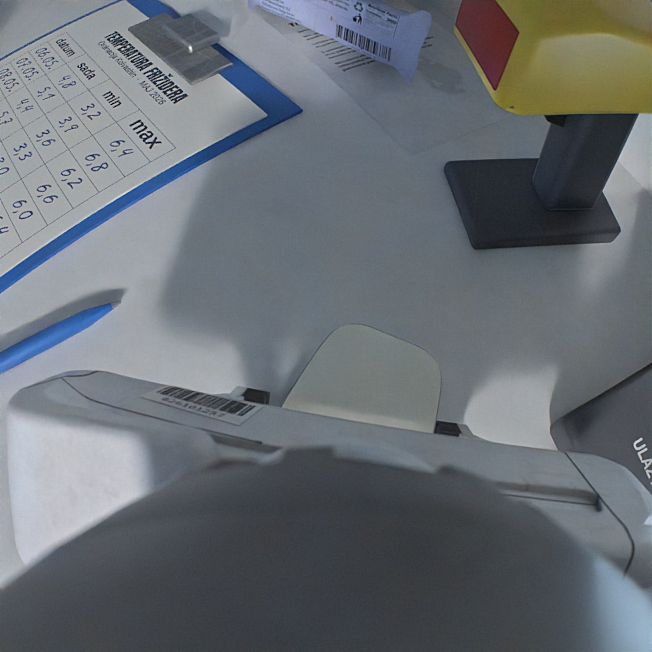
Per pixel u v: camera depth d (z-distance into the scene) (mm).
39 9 370
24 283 254
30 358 238
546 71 170
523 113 191
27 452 113
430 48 368
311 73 341
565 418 229
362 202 294
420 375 230
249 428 154
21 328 244
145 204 281
